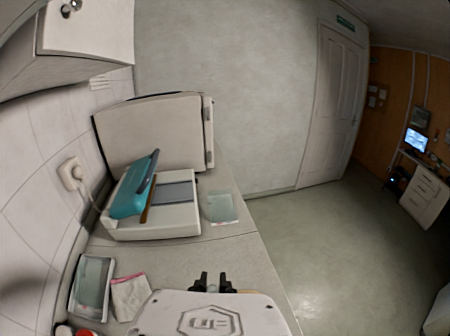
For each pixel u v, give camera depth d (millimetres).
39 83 144
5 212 89
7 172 110
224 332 55
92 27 137
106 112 486
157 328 51
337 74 1251
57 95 272
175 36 877
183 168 691
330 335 495
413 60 762
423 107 914
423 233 828
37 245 163
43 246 183
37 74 103
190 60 1007
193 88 1130
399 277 608
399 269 678
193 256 387
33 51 51
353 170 2376
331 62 1170
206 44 961
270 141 1525
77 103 387
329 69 1216
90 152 493
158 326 53
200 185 667
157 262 361
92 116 501
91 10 111
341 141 1757
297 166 1782
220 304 84
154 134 584
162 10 728
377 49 1400
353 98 1443
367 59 1155
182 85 1098
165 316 63
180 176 602
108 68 323
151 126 564
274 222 1550
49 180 259
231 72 1118
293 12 861
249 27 927
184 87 1110
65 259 248
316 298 804
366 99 2119
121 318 199
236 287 310
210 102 569
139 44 840
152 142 598
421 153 1120
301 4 807
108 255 351
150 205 461
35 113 193
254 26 926
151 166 411
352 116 1582
